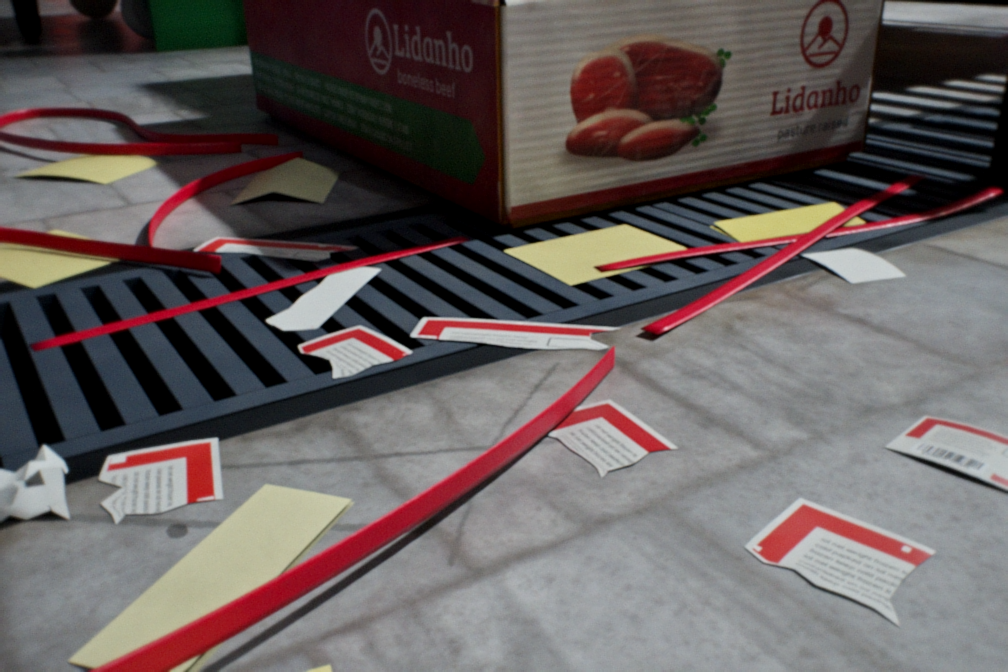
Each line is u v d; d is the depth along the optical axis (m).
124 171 0.918
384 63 0.820
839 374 0.482
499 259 0.660
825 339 0.522
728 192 0.811
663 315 0.559
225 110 1.229
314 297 0.598
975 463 0.397
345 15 0.870
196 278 0.638
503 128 0.681
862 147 0.889
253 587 0.331
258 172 0.912
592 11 0.684
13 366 0.619
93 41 2.029
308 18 0.952
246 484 0.399
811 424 0.435
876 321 0.544
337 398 0.470
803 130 0.838
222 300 0.596
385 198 0.815
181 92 1.372
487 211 0.720
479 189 0.722
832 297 0.579
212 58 1.727
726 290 0.592
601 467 0.404
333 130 0.963
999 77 1.318
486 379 0.486
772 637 0.308
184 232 0.736
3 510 0.373
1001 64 1.426
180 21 1.833
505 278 0.624
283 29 1.025
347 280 0.625
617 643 0.306
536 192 0.712
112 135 1.092
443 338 0.533
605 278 0.620
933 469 0.398
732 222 0.718
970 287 0.589
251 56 1.147
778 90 0.806
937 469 0.398
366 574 0.342
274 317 0.569
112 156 0.955
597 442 0.423
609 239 0.694
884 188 0.806
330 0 0.893
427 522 0.371
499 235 0.711
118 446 0.432
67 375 0.502
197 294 0.626
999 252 0.648
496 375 0.490
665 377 0.483
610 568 0.342
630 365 0.497
